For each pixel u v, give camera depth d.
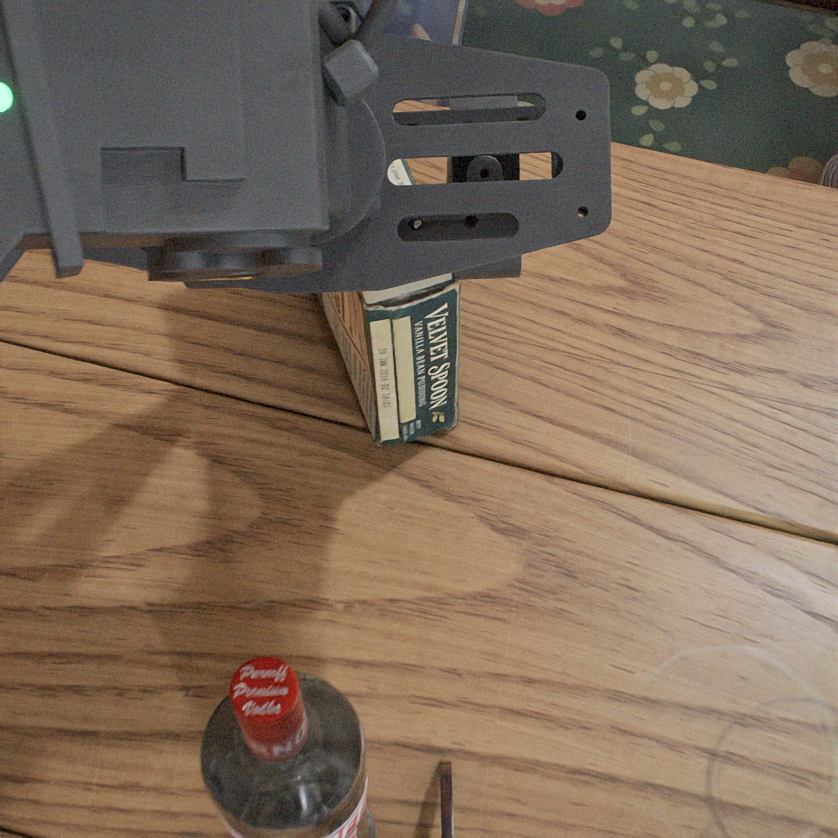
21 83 0.190
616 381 0.485
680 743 0.410
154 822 0.394
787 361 0.491
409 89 0.318
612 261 0.516
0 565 0.440
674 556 0.445
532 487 0.459
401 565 0.442
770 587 0.440
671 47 0.943
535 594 0.437
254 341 0.492
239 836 0.300
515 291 0.507
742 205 0.533
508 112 0.331
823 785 0.403
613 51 0.940
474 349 0.492
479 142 0.318
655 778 0.404
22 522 0.449
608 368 0.488
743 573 0.442
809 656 0.426
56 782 0.400
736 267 0.515
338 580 0.439
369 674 0.421
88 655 0.423
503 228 0.334
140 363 0.486
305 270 0.250
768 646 0.428
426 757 0.406
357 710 0.414
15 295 0.502
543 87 0.315
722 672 0.423
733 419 0.476
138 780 0.401
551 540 0.448
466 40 0.946
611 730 0.412
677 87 0.920
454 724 0.412
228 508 0.453
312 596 0.435
